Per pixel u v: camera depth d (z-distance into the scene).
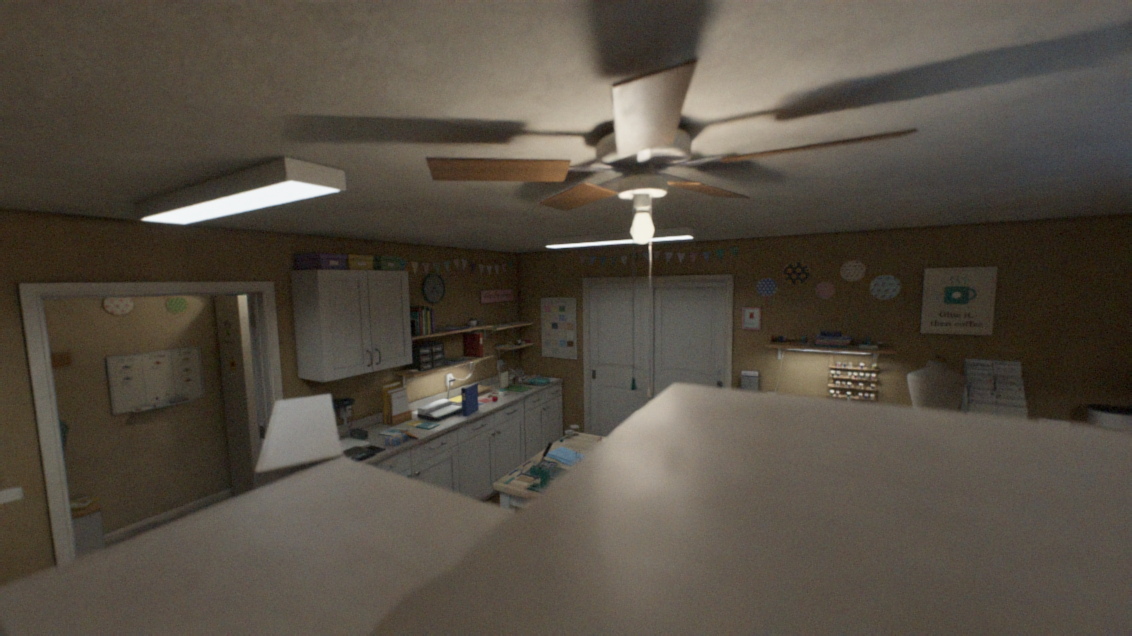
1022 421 0.410
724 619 0.179
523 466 2.717
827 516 0.254
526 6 0.586
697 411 0.461
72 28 0.614
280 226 2.633
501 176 1.112
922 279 3.363
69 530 2.105
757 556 0.219
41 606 0.371
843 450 0.350
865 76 0.811
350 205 1.997
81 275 2.119
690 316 4.370
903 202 2.216
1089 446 0.348
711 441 0.375
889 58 0.745
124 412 3.546
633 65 0.752
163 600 0.376
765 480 0.301
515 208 2.164
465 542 0.451
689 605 0.187
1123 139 1.230
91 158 1.215
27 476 1.991
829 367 3.705
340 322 2.978
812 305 3.759
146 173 1.382
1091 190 1.992
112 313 3.468
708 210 2.348
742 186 1.755
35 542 2.019
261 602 0.371
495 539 0.238
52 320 3.198
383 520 0.497
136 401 3.611
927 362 3.393
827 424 0.412
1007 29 0.664
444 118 0.974
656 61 0.740
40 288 1.998
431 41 0.665
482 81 0.800
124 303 3.528
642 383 4.654
